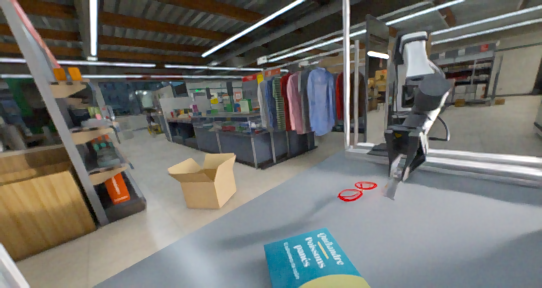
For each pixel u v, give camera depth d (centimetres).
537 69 903.1
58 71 159.8
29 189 149.6
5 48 651.1
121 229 178.8
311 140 390.4
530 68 916.2
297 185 68.5
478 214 44.7
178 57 1020.5
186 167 215.8
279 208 55.3
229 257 39.5
